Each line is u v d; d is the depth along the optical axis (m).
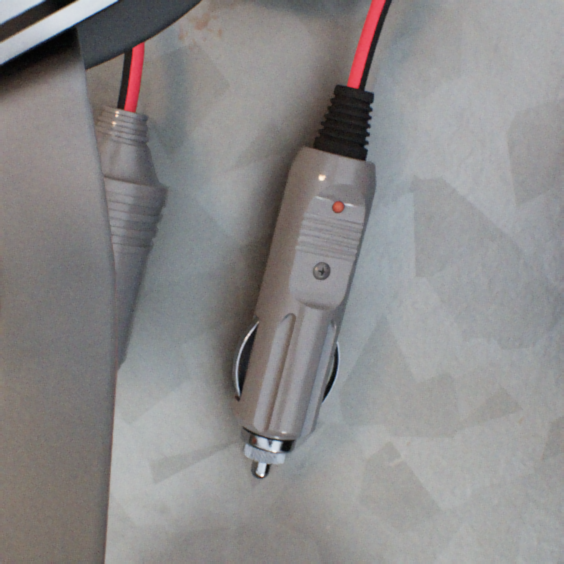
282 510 0.297
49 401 0.070
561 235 0.301
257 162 0.274
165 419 0.282
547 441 0.314
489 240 0.296
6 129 0.088
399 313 0.294
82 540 0.059
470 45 0.282
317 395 0.272
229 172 0.273
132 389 0.278
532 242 0.299
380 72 0.278
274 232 0.270
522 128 0.291
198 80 0.266
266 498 0.295
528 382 0.309
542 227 0.299
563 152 0.296
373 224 0.286
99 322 0.075
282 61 0.270
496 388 0.306
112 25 0.102
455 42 0.281
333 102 0.265
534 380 0.309
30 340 0.075
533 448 0.314
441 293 0.296
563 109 0.293
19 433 0.068
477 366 0.303
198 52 0.264
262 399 0.268
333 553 0.304
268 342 0.267
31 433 0.068
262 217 0.278
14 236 0.082
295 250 0.263
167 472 0.286
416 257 0.291
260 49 0.268
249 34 0.267
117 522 0.285
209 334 0.281
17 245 0.082
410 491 0.306
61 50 0.090
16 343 0.076
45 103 0.088
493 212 0.294
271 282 0.267
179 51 0.263
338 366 0.278
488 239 0.296
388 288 0.291
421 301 0.294
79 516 0.061
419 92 0.282
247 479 0.292
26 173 0.085
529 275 0.301
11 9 0.084
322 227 0.264
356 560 0.306
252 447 0.275
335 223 0.265
